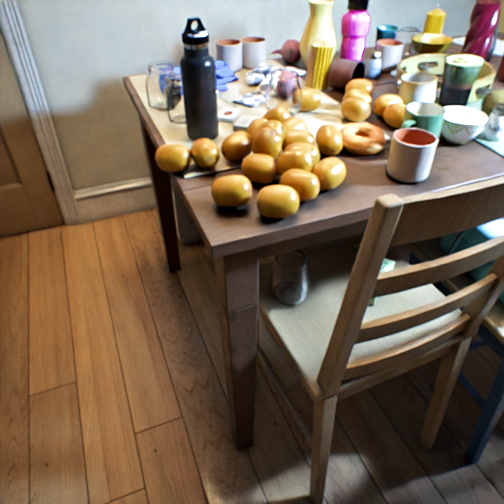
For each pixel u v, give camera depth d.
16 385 1.361
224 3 1.736
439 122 0.880
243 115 1.063
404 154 0.809
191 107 0.933
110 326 1.547
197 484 1.130
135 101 1.189
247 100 1.155
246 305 0.849
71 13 1.564
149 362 1.427
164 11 1.672
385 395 1.330
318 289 1.047
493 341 0.993
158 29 1.700
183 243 1.907
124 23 1.645
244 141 0.881
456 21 2.191
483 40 1.261
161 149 0.854
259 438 1.226
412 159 0.808
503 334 0.940
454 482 1.133
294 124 0.936
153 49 1.735
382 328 0.739
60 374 1.391
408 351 0.850
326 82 1.245
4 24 1.502
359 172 0.879
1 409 1.298
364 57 1.505
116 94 1.779
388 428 1.248
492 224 1.084
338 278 1.077
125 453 1.194
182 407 1.301
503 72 1.281
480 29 1.253
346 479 1.139
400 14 2.053
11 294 1.673
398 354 0.840
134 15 1.642
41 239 1.940
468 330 0.925
